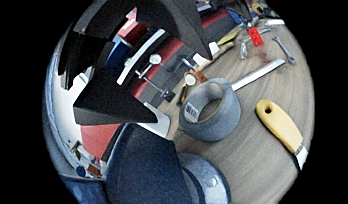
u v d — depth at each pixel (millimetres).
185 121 127
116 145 53
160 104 537
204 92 158
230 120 84
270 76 65
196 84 282
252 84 98
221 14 301
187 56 471
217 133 92
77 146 389
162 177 57
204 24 365
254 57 108
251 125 75
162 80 506
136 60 300
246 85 110
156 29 318
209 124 87
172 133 219
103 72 63
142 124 202
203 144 124
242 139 77
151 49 347
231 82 147
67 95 230
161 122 243
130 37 239
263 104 61
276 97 51
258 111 65
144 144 81
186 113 151
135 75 419
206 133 93
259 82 86
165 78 505
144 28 257
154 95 522
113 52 222
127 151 57
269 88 65
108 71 73
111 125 462
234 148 79
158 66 461
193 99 166
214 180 57
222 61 225
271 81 62
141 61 369
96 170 702
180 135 187
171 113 305
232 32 323
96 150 497
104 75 60
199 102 173
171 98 395
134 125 94
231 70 165
